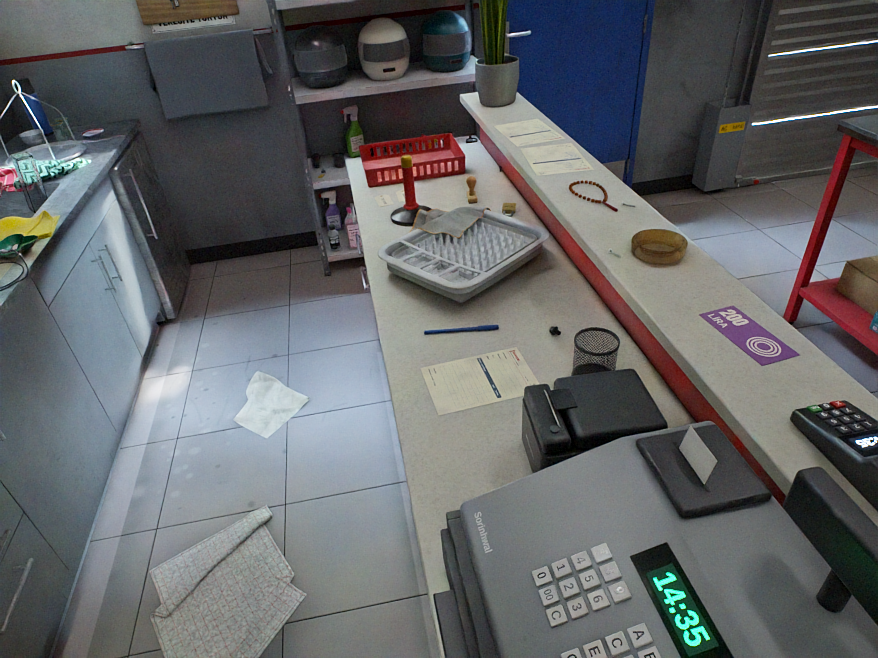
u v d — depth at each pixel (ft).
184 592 6.148
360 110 10.915
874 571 1.664
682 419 3.498
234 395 8.710
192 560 6.519
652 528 2.226
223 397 8.694
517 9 10.388
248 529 6.716
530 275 4.914
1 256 6.121
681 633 1.931
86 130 9.520
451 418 3.659
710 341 3.115
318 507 6.973
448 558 2.591
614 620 2.044
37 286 6.271
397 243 5.056
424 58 9.827
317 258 11.863
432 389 3.883
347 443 7.756
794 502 1.952
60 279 6.776
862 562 1.703
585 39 10.870
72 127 9.881
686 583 2.036
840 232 11.027
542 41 10.763
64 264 6.926
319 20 9.968
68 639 5.923
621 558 2.189
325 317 10.154
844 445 2.352
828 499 1.818
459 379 3.940
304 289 10.948
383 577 6.187
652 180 12.771
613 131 11.982
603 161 12.323
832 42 11.500
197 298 11.003
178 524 6.946
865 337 7.591
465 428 3.582
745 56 11.555
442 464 3.372
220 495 7.235
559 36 10.763
